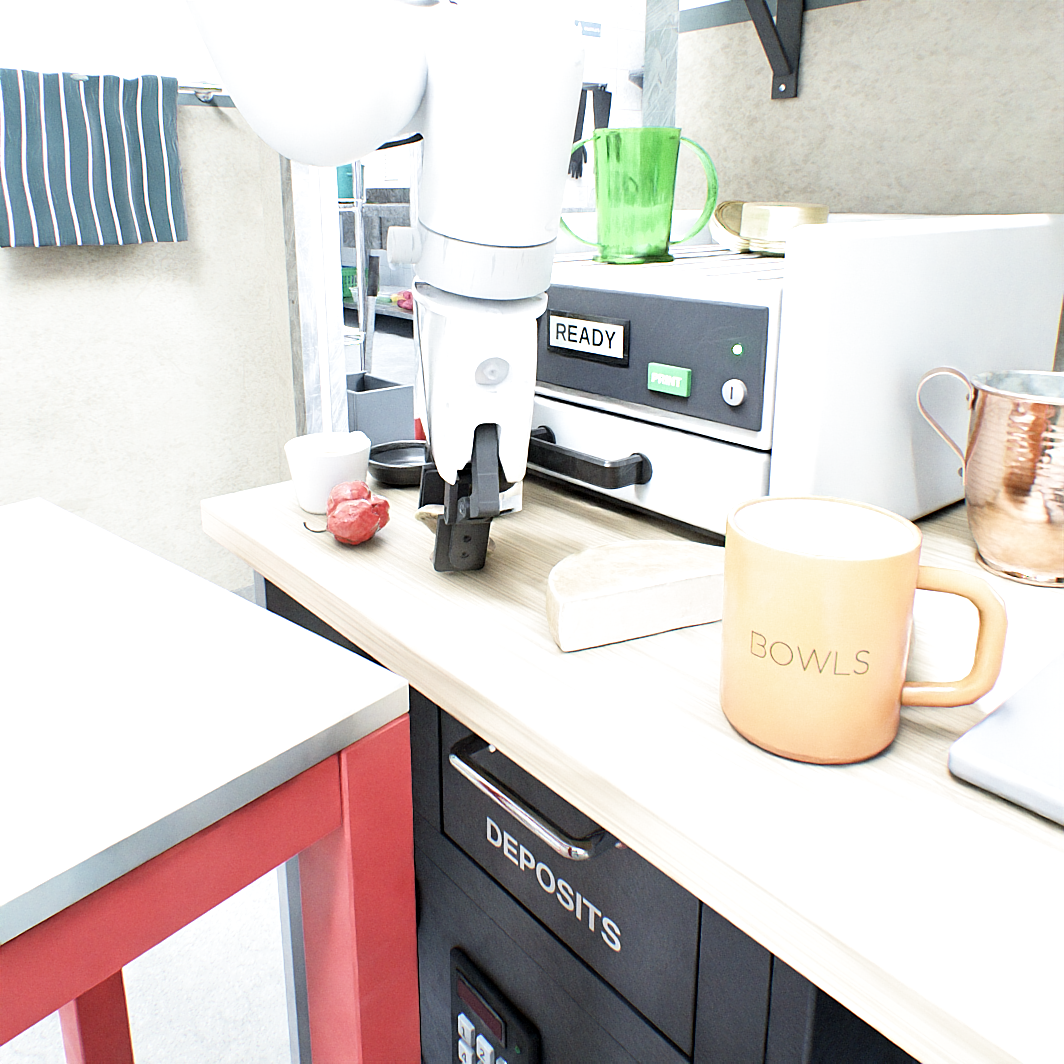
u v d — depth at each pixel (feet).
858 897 1.018
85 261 5.794
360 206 8.467
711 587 1.651
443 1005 2.813
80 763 1.110
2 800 1.043
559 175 1.482
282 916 2.757
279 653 1.372
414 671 1.610
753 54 3.182
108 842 0.977
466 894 2.595
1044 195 2.534
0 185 5.163
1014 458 1.748
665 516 2.126
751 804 1.173
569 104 1.426
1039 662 1.518
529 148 1.414
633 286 2.048
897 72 2.799
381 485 2.468
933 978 0.912
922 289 1.908
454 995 2.668
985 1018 0.868
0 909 0.896
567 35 1.376
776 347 1.790
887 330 1.850
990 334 2.150
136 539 6.335
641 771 1.242
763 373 1.802
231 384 6.558
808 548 1.420
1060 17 2.437
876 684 1.217
